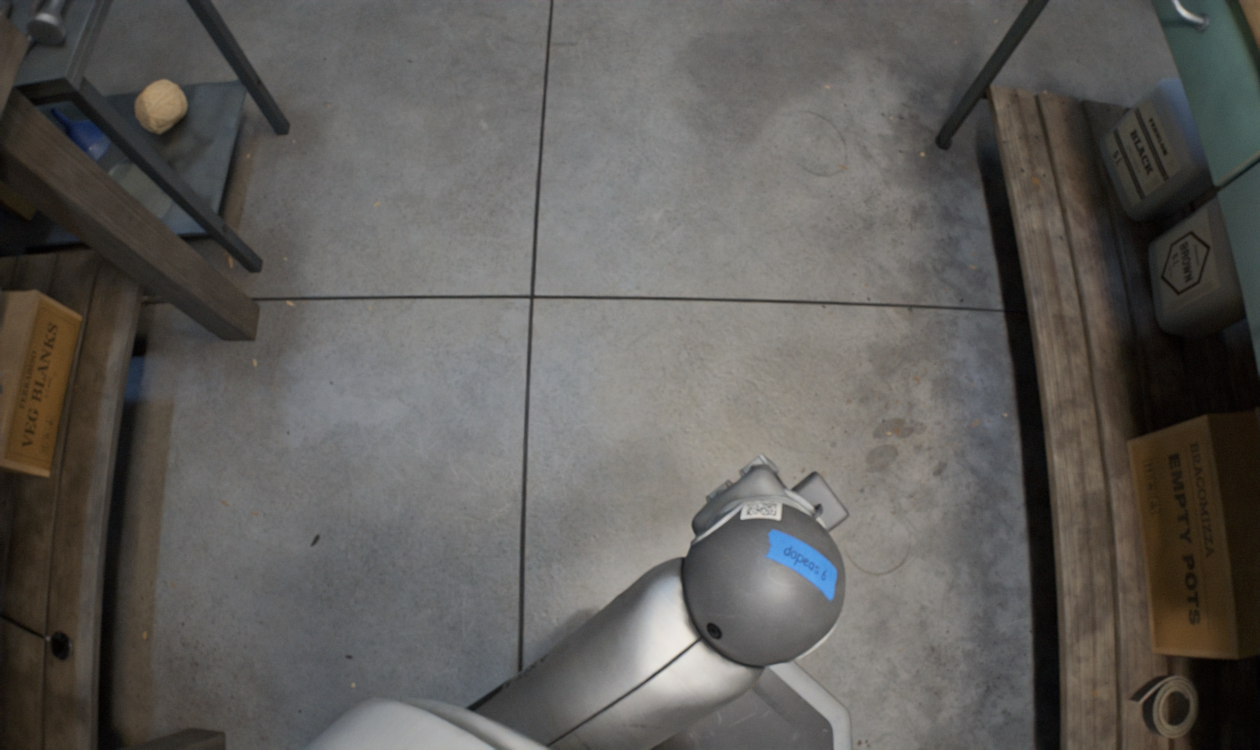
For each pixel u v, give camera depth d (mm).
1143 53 1566
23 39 593
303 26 1486
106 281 1023
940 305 1367
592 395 1301
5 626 886
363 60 1463
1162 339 1154
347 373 1296
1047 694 1194
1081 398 1121
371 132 1418
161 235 971
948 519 1267
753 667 316
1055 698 1192
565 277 1352
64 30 738
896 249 1391
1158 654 1021
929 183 1432
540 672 330
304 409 1277
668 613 313
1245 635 836
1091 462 1095
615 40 1490
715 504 418
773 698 939
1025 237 1188
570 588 1220
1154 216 1189
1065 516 1072
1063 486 1084
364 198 1381
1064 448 1099
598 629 324
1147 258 1192
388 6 1502
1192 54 667
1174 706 1000
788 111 1459
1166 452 1002
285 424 1269
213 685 1151
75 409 971
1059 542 1065
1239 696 1004
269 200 1376
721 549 306
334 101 1436
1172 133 1042
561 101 1447
